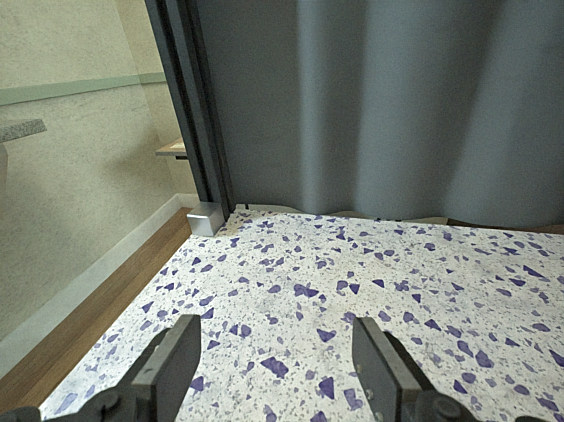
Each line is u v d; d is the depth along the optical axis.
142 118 1.600
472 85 0.266
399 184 0.327
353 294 0.253
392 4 0.245
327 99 0.297
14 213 0.991
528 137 0.268
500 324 0.214
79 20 1.190
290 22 0.272
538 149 0.271
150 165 1.691
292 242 0.331
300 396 0.181
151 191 1.714
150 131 1.674
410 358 0.081
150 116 1.666
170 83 0.292
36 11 1.024
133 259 1.516
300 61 0.285
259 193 0.411
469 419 0.055
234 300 0.258
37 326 1.077
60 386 0.199
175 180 1.922
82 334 1.104
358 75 0.288
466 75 0.260
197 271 0.298
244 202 0.427
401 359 0.075
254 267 0.296
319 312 0.238
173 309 0.254
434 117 0.280
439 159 0.308
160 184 1.797
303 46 0.276
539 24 0.226
